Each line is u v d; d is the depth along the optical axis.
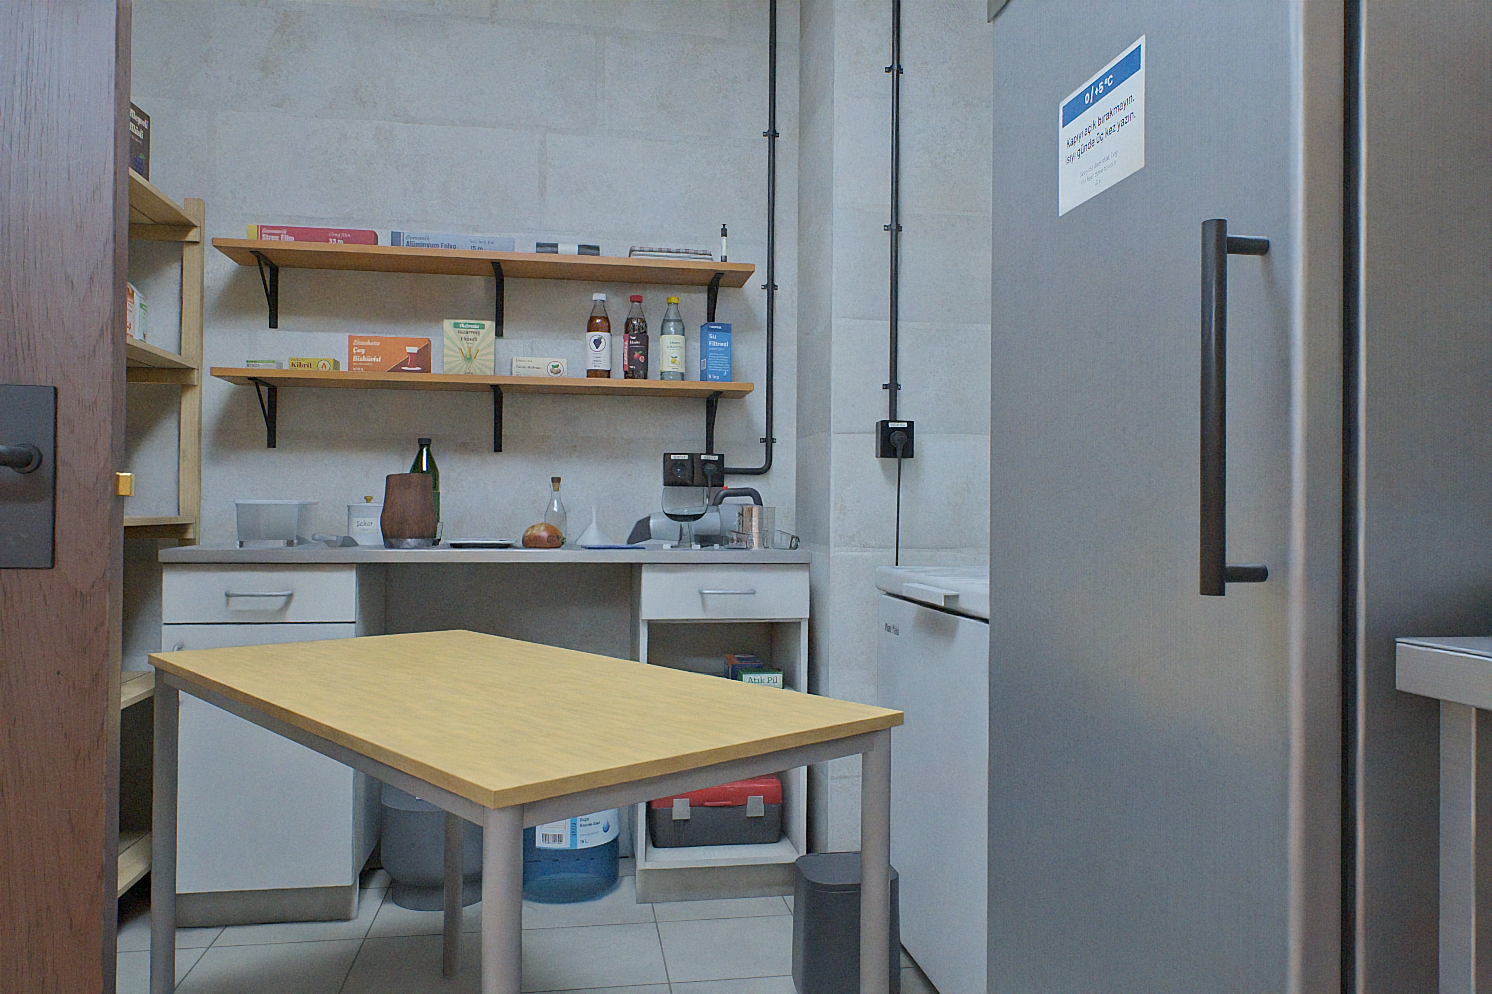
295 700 1.442
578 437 3.010
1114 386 1.252
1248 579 0.972
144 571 2.815
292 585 2.467
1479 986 0.870
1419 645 0.888
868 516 2.714
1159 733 1.149
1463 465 0.967
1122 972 1.219
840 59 2.713
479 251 2.750
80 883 0.886
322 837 2.473
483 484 2.963
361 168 2.916
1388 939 0.949
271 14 2.882
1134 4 1.217
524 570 2.979
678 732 1.261
